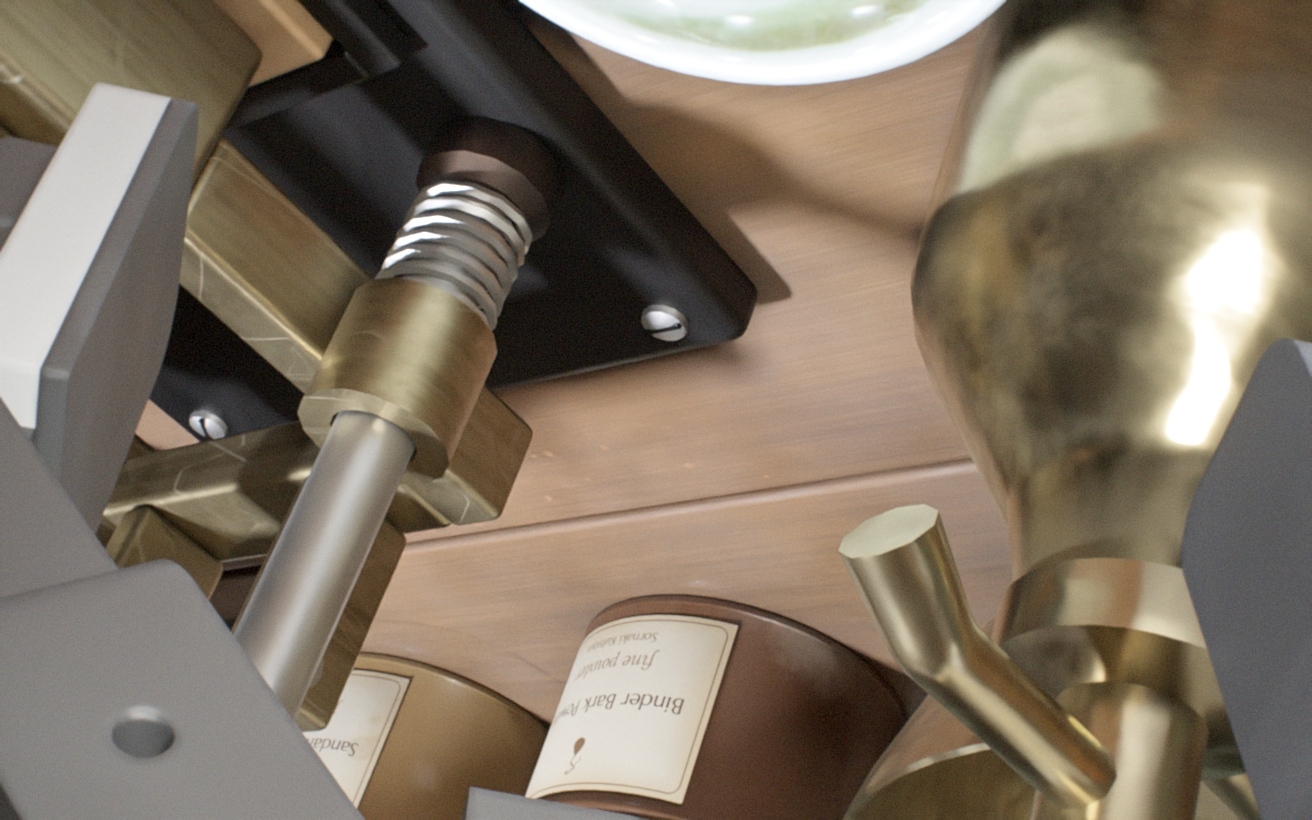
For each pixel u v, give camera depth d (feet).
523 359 1.288
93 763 0.264
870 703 1.568
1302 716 0.442
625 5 0.980
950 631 0.675
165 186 0.436
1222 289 0.782
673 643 1.548
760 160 1.138
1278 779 0.447
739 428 1.363
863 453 1.343
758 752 1.495
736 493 1.446
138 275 0.423
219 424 1.472
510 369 1.302
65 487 0.384
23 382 0.363
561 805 0.309
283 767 0.271
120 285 0.401
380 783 1.760
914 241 1.154
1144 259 0.793
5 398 0.365
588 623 1.665
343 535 0.983
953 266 0.862
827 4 0.956
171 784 0.264
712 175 1.161
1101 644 0.758
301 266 1.058
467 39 1.063
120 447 0.450
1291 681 0.450
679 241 1.166
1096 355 0.800
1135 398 0.790
